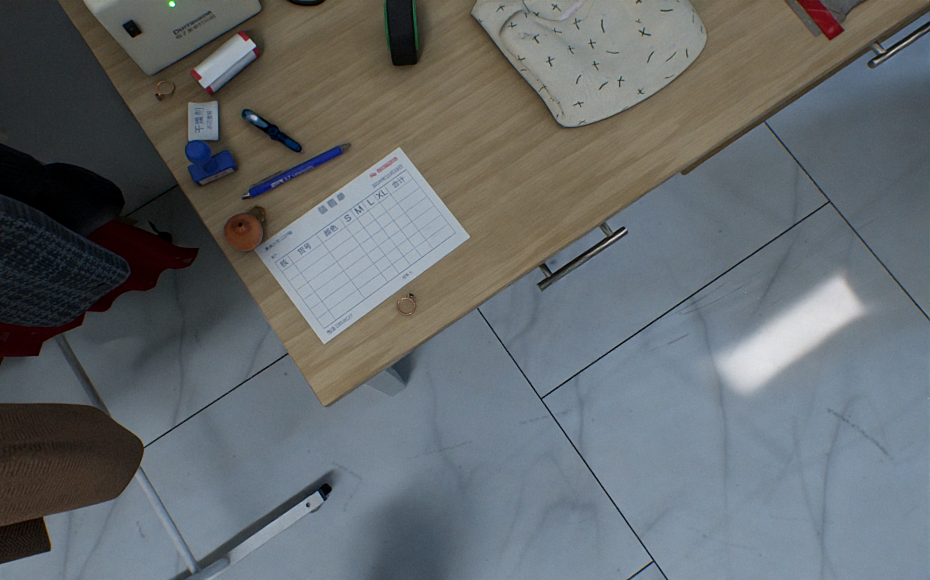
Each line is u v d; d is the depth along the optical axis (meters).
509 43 0.818
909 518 1.467
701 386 1.516
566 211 0.807
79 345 1.536
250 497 1.478
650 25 0.825
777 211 1.585
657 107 0.829
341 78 0.837
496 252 0.798
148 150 1.426
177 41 0.805
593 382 1.518
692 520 1.466
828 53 0.839
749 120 0.826
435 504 1.473
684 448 1.492
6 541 0.627
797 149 1.610
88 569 1.454
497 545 1.458
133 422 1.506
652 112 0.828
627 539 1.460
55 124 1.211
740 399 1.510
